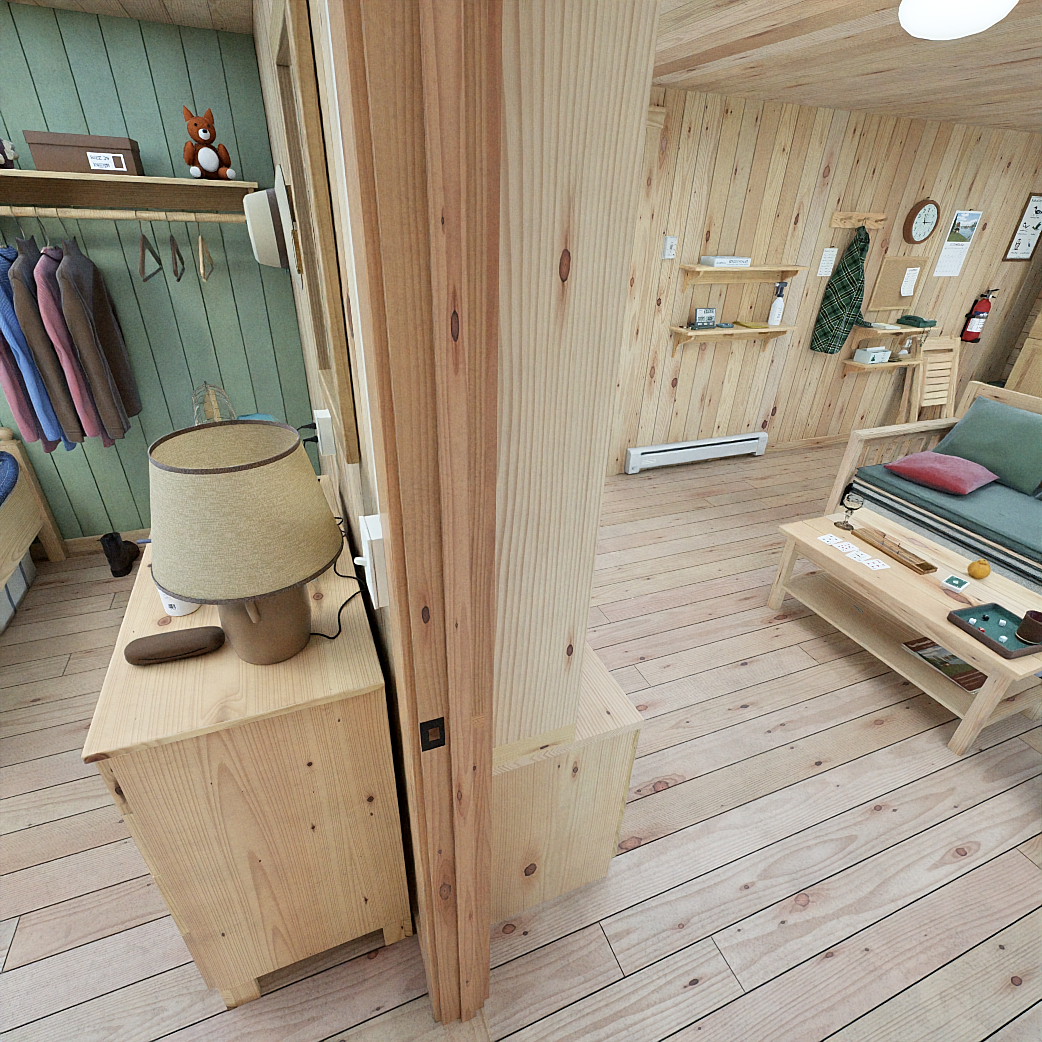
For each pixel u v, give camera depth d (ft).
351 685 3.283
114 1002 4.365
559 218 2.353
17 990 4.412
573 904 5.078
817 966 4.733
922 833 5.790
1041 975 4.744
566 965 4.671
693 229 11.162
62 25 6.892
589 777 4.414
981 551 8.758
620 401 12.347
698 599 9.130
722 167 10.793
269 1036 4.218
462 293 1.805
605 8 2.068
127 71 7.271
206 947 3.903
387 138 1.571
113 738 2.913
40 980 4.471
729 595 9.256
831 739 6.782
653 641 8.202
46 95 7.110
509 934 4.853
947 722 7.106
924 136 12.143
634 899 5.133
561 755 4.139
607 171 2.337
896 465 9.930
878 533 8.313
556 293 2.497
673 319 11.943
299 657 3.467
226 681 3.277
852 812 5.963
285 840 3.702
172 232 8.186
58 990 4.419
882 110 11.056
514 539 3.049
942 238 13.666
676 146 10.286
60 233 7.750
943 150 12.491
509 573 3.147
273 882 3.849
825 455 14.834
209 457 3.262
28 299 6.644
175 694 3.180
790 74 8.480
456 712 2.700
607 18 2.085
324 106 2.356
